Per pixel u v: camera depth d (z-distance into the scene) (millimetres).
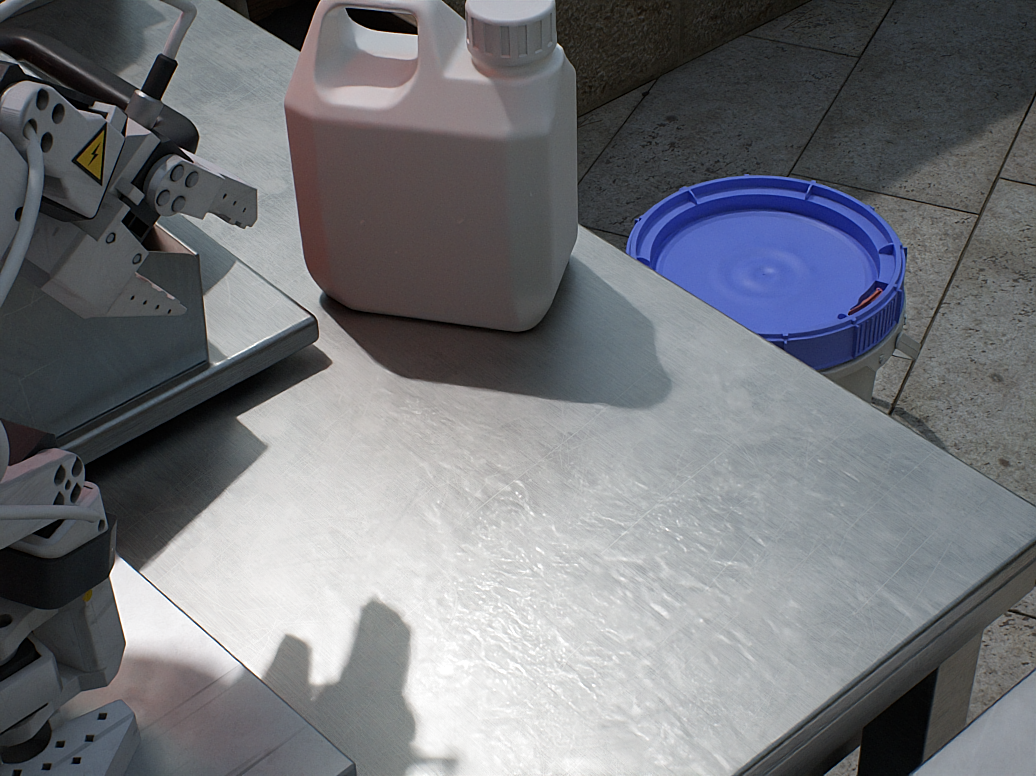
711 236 2065
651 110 2725
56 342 793
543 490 819
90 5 1176
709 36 2837
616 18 2669
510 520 805
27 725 672
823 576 774
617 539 794
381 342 903
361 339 906
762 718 717
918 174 2576
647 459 833
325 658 747
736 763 701
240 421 861
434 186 859
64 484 627
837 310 1956
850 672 734
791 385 870
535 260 880
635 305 921
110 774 679
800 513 804
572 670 738
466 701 728
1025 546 785
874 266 2014
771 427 847
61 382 806
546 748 709
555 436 847
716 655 742
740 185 2101
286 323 881
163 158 644
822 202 2074
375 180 866
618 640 750
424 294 903
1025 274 2392
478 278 888
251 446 847
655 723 717
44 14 1169
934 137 2648
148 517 813
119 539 803
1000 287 2372
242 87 1093
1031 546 786
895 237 1999
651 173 2596
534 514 808
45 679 659
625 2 2664
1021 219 2486
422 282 898
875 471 823
